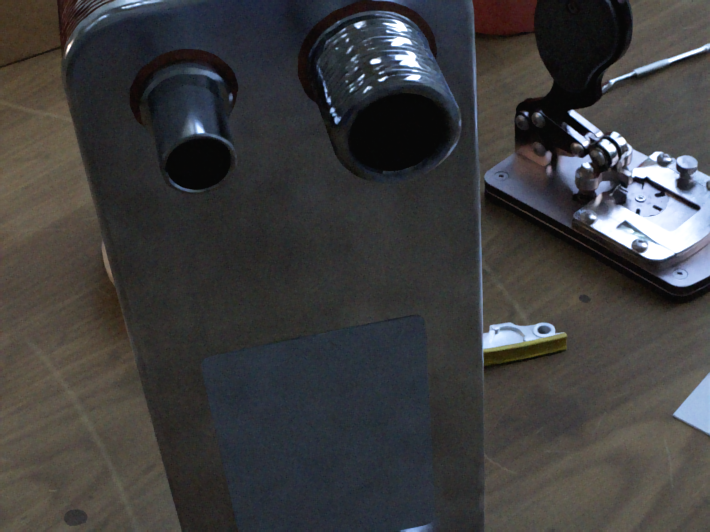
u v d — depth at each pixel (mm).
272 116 378
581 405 656
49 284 750
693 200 708
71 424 684
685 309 688
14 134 844
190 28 351
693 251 692
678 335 677
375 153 360
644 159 745
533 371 672
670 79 810
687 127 779
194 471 485
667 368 665
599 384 663
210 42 355
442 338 457
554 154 742
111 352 712
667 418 646
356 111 338
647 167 728
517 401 662
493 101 810
